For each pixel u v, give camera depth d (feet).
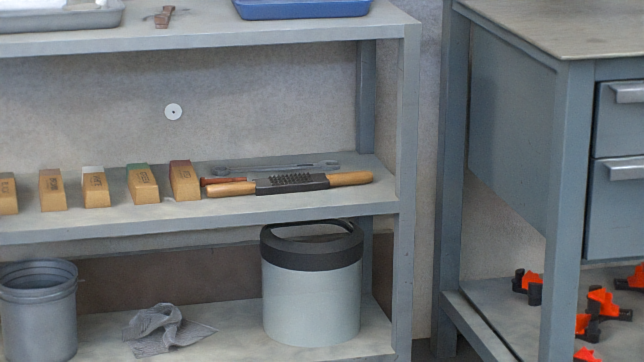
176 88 9.140
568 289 7.591
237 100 9.257
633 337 8.914
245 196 8.509
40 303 8.406
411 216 8.508
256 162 9.186
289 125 9.383
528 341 8.848
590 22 7.805
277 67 9.221
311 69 9.294
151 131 9.219
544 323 7.737
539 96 7.988
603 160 7.405
